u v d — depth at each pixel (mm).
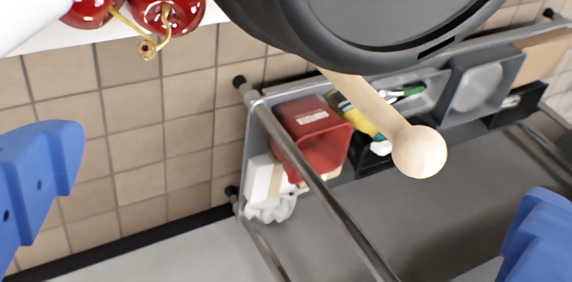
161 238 1762
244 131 1691
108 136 1427
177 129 1536
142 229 1771
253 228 1723
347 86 134
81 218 1587
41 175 74
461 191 2124
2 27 104
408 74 1672
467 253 1898
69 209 1537
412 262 1835
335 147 1551
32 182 71
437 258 1863
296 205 1951
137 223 1736
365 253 1116
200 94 1488
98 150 1441
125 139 1463
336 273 1759
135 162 1543
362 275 1768
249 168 1602
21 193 68
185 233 1794
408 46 86
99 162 1472
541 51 1942
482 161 2275
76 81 1263
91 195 1543
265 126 1387
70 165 80
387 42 84
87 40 176
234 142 1705
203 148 1649
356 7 77
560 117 2580
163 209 1754
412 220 1976
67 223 1574
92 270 1648
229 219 1861
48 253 1620
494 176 2216
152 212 1736
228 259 1741
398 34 85
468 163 2254
